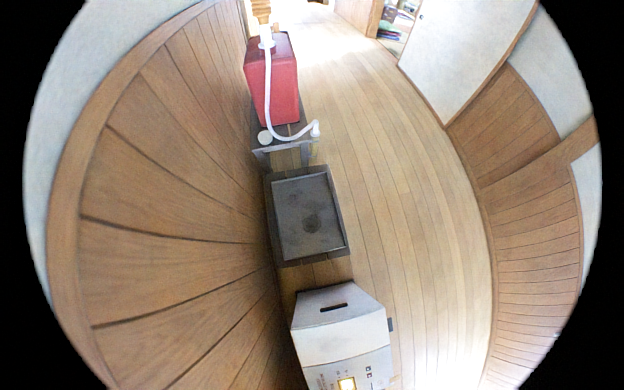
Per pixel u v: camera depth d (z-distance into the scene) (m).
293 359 0.566
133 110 0.128
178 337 0.116
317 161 1.096
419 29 1.027
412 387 0.451
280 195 0.871
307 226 0.817
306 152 0.853
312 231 0.808
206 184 0.345
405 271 0.845
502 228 0.733
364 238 0.923
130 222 0.119
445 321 0.680
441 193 1.040
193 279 0.213
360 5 1.736
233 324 0.271
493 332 0.485
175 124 0.236
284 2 3.258
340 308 0.486
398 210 0.989
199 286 0.221
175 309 0.142
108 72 0.066
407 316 0.730
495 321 0.529
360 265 0.865
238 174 0.595
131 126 0.128
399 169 1.097
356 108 1.296
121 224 0.103
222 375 0.138
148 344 0.064
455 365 0.465
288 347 0.580
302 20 2.262
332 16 2.467
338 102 1.313
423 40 1.063
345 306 0.488
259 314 0.437
